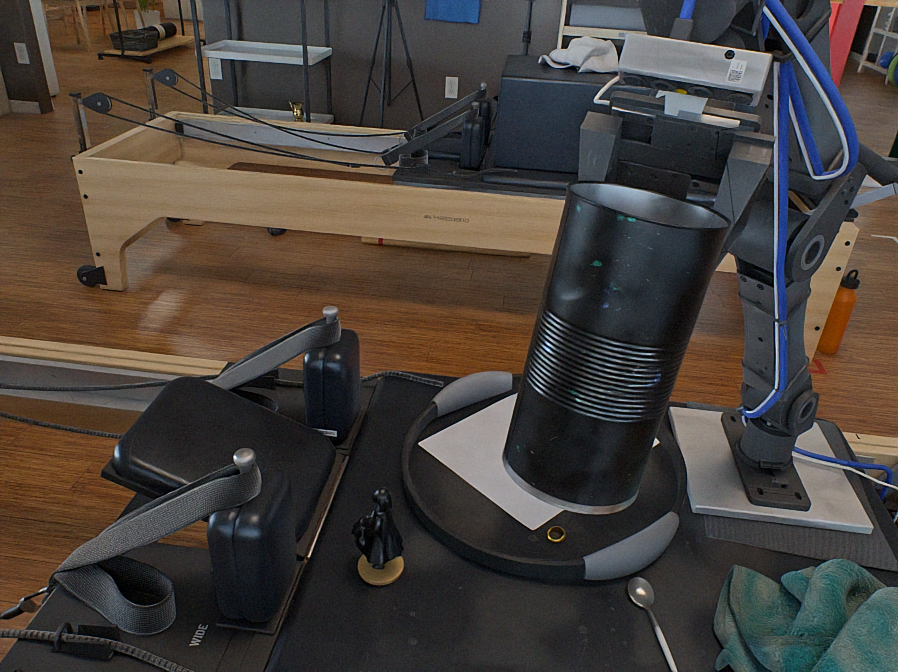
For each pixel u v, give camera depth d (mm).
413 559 812
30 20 4210
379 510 743
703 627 751
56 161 3621
